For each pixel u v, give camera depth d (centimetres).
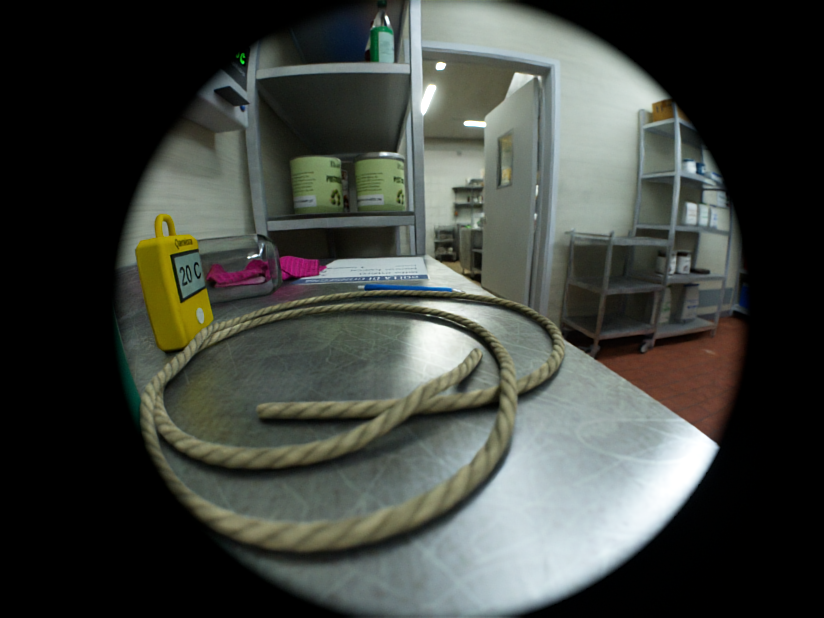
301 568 6.1
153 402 10.9
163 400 12.8
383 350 18.8
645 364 189.1
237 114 47.1
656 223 222.6
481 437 10.9
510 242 254.4
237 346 19.7
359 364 17.0
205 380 15.0
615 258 224.6
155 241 16.2
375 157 79.3
